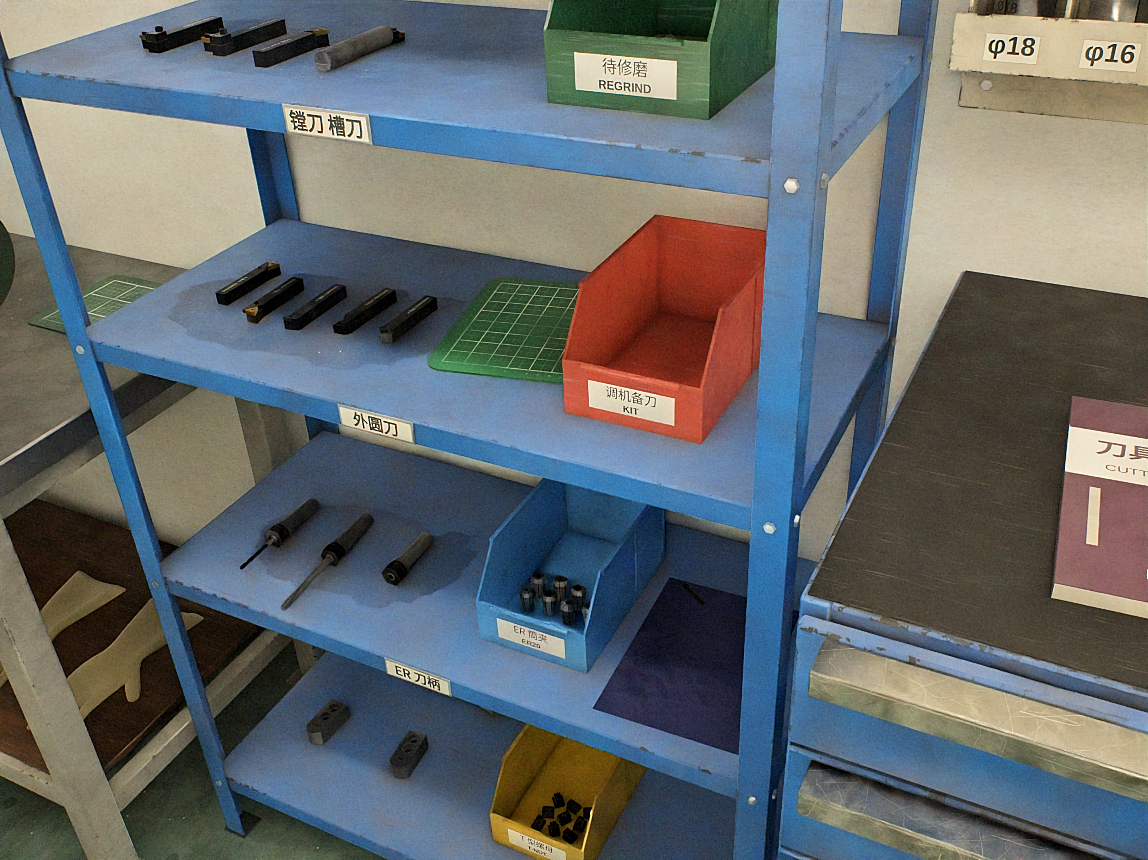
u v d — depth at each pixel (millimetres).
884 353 1266
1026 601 770
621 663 1362
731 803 1677
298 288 1417
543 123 933
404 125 969
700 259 1264
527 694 1326
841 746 818
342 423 1203
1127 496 841
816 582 796
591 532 1563
